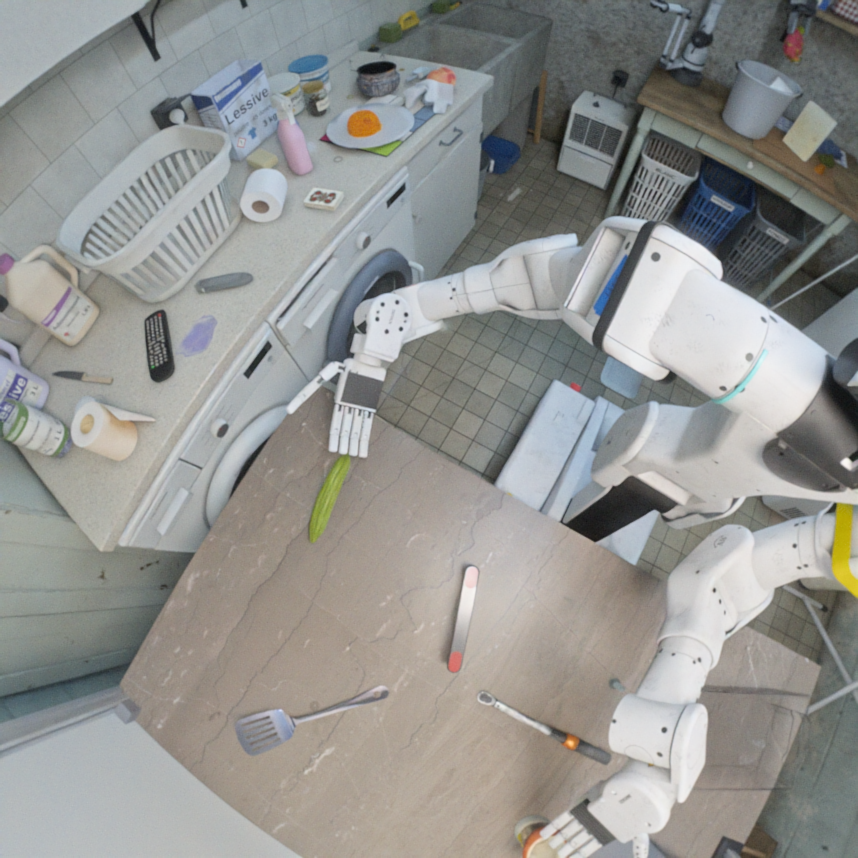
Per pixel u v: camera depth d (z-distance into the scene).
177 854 0.422
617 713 0.382
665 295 0.333
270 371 0.988
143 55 0.700
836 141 1.262
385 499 0.810
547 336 1.802
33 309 0.683
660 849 0.530
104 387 0.792
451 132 1.199
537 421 1.278
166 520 0.820
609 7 1.377
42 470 0.729
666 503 0.687
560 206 2.082
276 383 1.040
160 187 0.884
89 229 0.851
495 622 0.724
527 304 0.671
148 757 0.581
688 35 1.303
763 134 1.198
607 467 0.683
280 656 0.709
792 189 1.256
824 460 0.282
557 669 0.686
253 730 0.631
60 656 0.787
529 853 0.486
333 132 1.017
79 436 0.635
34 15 0.341
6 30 0.324
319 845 0.567
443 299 0.726
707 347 0.309
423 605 0.740
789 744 0.576
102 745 0.530
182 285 0.862
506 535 0.779
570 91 1.911
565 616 0.720
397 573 0.762
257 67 0.869
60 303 0.740
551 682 0.678
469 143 1.361
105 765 0.495
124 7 0.436
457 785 0.613
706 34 1.156
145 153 0.797
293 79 1.006
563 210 2.071
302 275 0.921
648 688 0.396
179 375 0.791
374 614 0.736
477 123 1.321
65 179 0.719
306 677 0.694
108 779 0.473
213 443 0.896
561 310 0.459
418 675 0.694
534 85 1.735
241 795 0.603
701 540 1.473
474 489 0.811
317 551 0.779
